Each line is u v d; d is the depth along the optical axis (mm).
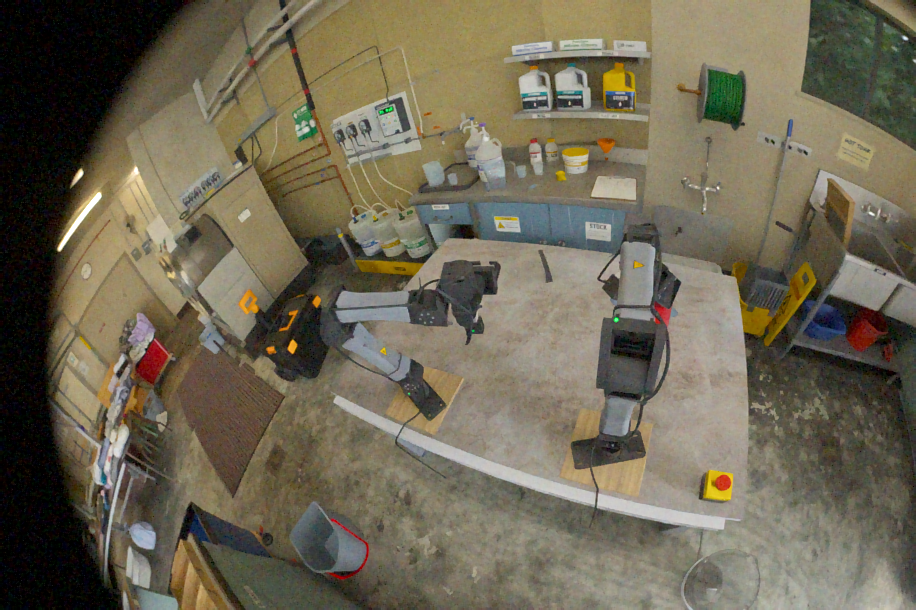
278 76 1282
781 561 1004
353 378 978
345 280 2701
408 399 896
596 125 1515
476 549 1239
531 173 1613
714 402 814
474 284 579
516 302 1128
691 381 865
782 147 1190
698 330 978
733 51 887
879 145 817
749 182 1460
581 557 1192
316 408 1780
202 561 401
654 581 1082
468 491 1422
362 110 1649
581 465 729
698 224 1822
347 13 923
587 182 1467
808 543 1016
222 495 1309
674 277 632
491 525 1311
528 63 1217
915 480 962
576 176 1530
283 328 1730
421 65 1337
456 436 824
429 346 1036
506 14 1018
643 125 1429
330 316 531
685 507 651
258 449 1576
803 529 1070
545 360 958
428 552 1227
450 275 541
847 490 1115
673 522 651
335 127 1716
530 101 1321
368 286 2566
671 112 1312
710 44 907
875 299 1085
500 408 869
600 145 1499
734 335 952
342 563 1011
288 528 1242
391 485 1447
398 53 1256
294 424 1705
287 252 2317
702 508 642
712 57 964
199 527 705
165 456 1444
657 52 1050
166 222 1509
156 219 1343
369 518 1327
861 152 928
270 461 1539
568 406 856
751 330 1742
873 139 818
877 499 1012
